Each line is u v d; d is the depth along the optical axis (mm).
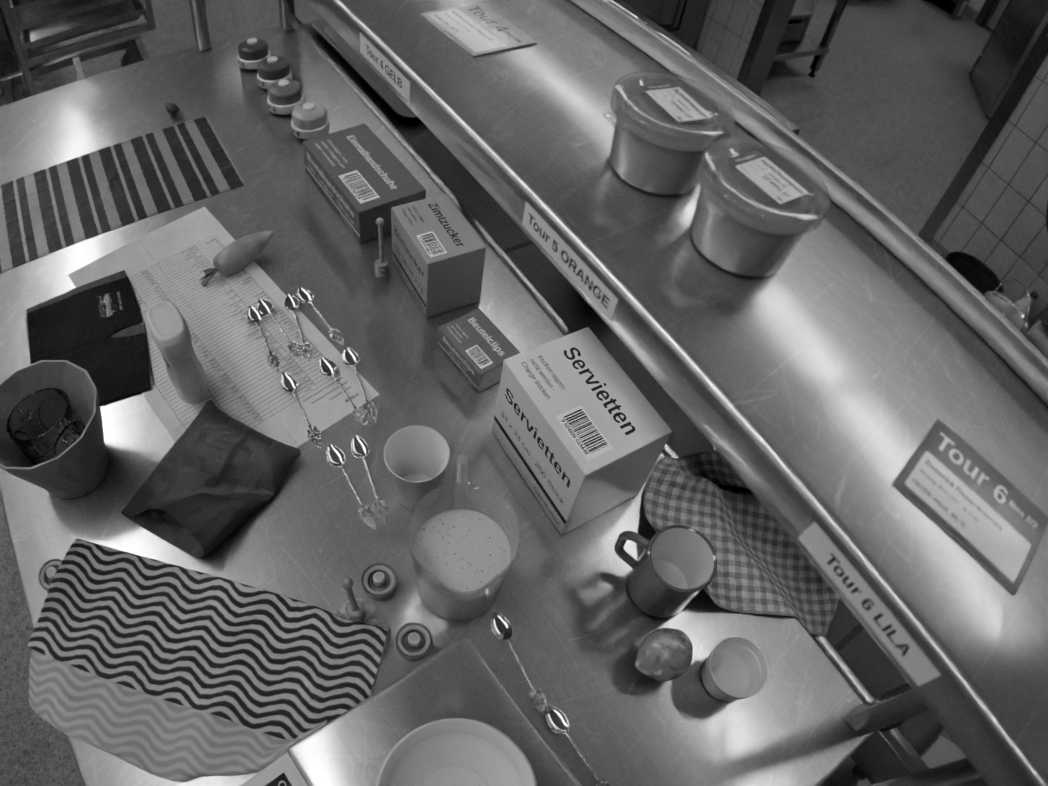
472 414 932
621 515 871
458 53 605
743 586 830
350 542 803
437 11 651
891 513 371
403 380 950
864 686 802
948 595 344
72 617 692
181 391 836
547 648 759
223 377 914
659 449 793
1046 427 429
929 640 328
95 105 1257
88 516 769
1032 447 416
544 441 784
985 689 312
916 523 369
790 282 475
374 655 724
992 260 2508
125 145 1185
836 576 373
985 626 334
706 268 470
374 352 972
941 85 4024
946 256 2477
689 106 482
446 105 551
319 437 879
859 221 529
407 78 585
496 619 770
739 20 3079
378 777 533
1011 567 356
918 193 3112
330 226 1112
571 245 476
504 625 768
